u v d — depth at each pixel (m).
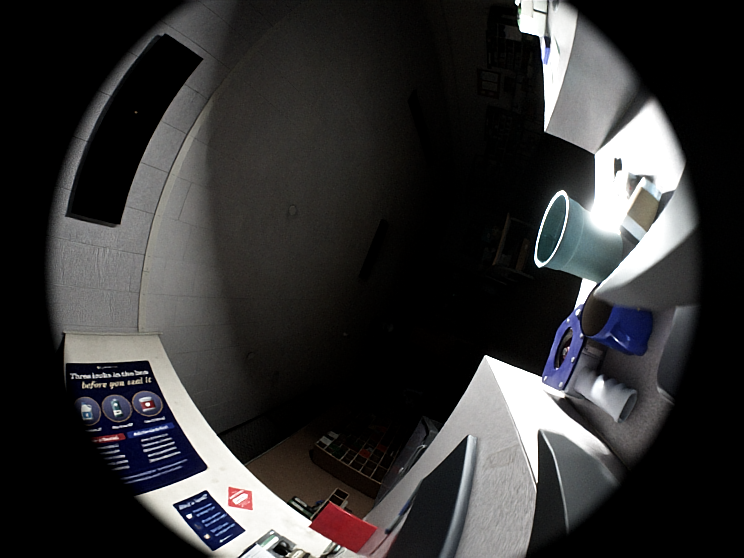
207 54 0.713
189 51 0.561
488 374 0.351
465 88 4.200
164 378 0.878
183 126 0.908
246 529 0.339
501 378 0.311
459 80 4.010
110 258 0.732
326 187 2.556
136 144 0.632
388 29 1.948
